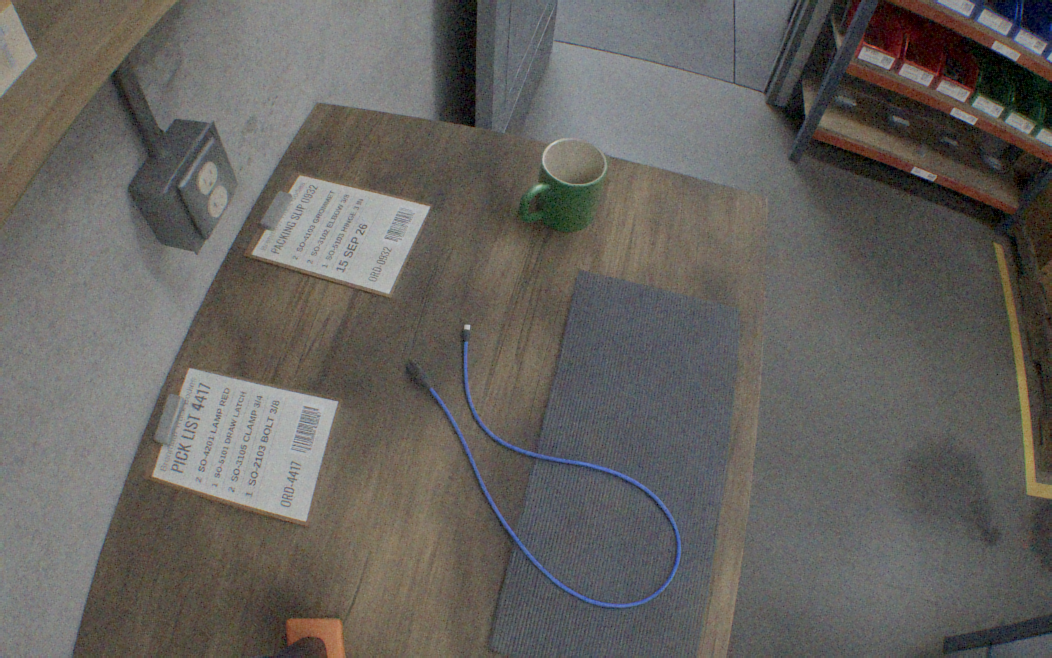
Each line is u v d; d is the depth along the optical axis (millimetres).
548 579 631
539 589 626
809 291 1966
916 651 1431
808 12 1974
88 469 564
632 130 2234
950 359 1894
